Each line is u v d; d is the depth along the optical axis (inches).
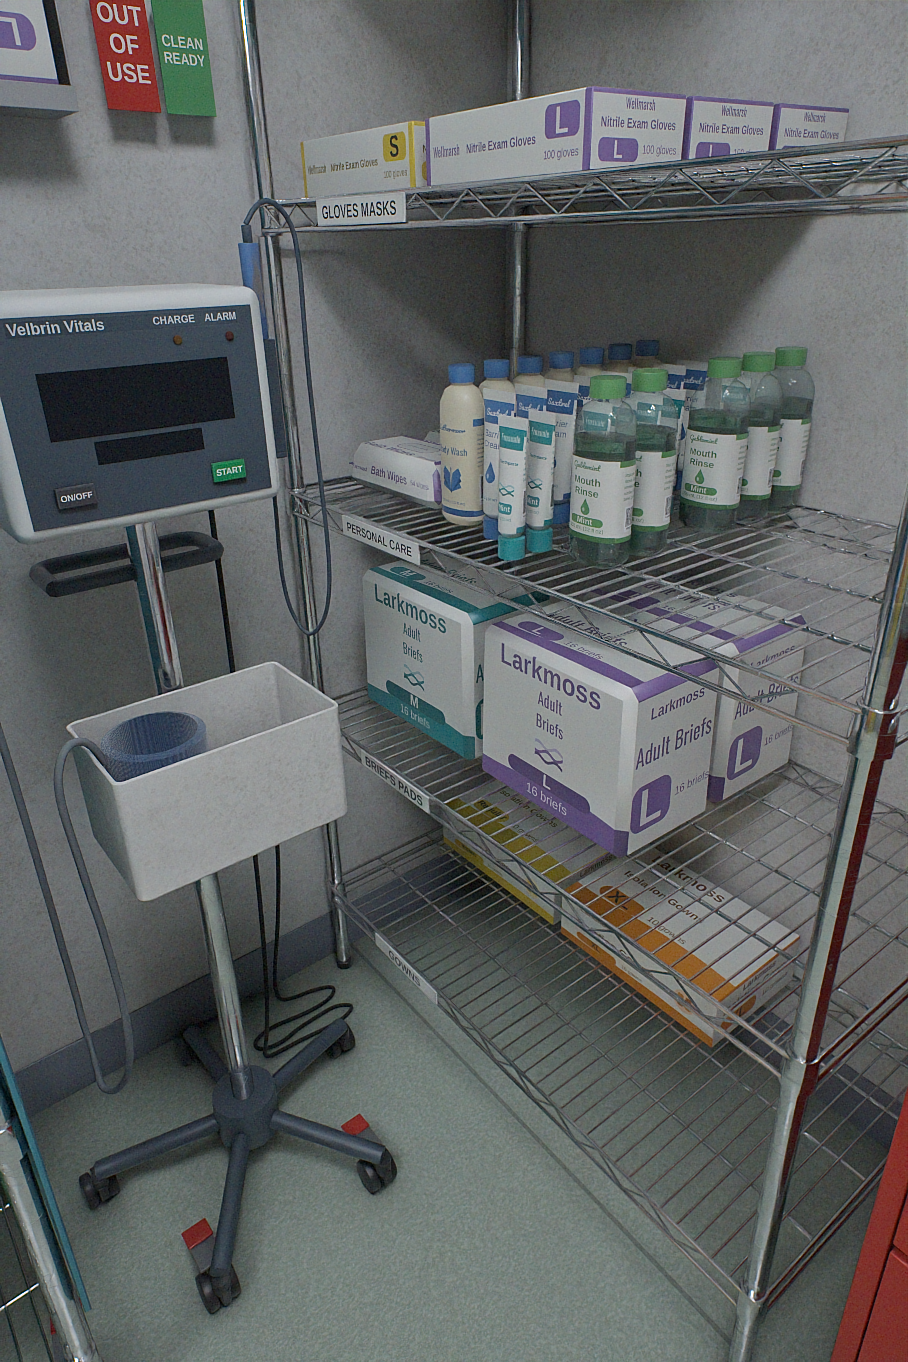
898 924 47.30
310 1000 63.34
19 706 46.46
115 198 41.23
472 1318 44.73
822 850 49.73
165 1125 54.77
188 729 36.46
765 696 28.00
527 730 44.17
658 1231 48.33
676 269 46.27
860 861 27.66
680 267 46.05
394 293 51.66
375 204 35.98
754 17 39.66
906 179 36.71
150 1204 50.38
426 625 48.82
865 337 39.74
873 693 25.10
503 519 37.38
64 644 46.79
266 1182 51.31
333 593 56.23
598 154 29.95
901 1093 46.68
